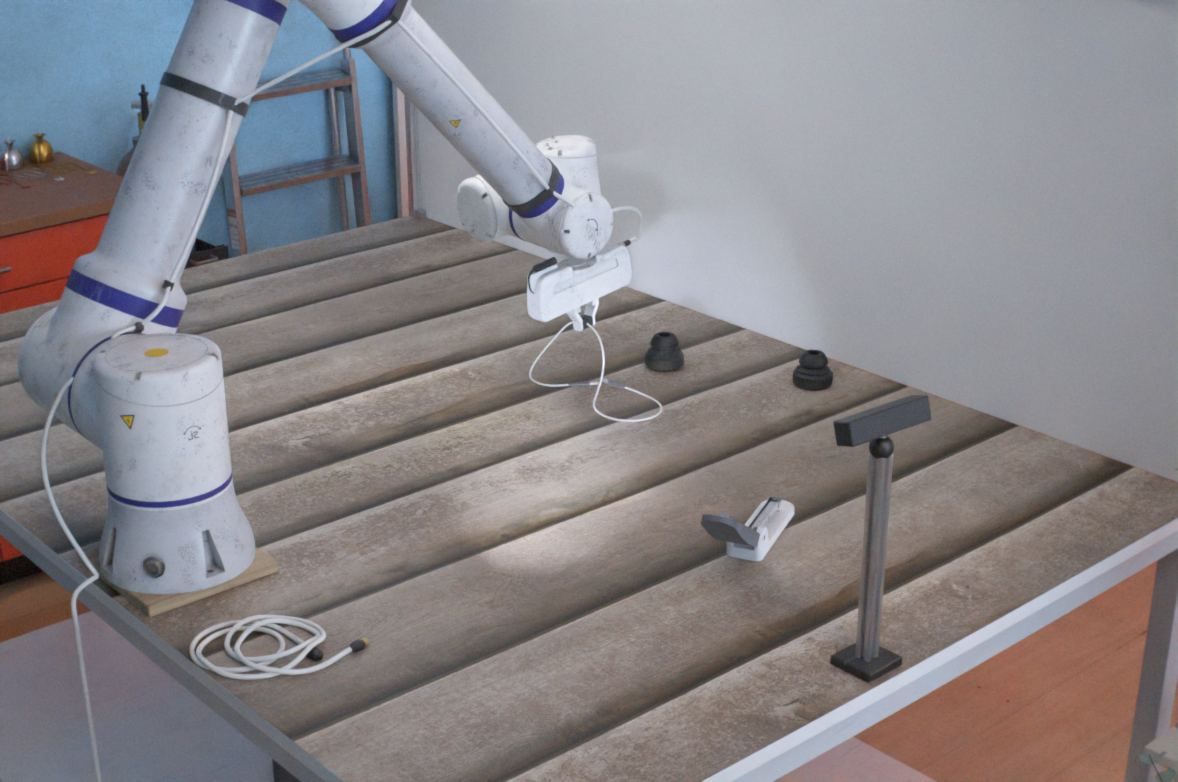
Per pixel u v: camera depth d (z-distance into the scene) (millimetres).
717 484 2456
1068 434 2570
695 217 3076
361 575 2213
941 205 2646
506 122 2388
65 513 2386
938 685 2058
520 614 2116
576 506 2395
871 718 1981
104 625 3413
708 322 3082
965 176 2597
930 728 3457
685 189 3077
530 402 2745
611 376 2845
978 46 2515
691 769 1804
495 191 2578
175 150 2219
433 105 2314
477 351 2959
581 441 2601
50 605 3963
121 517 2137
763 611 2115
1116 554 2243
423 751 1841
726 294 3066
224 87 2225
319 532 2327
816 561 2235
